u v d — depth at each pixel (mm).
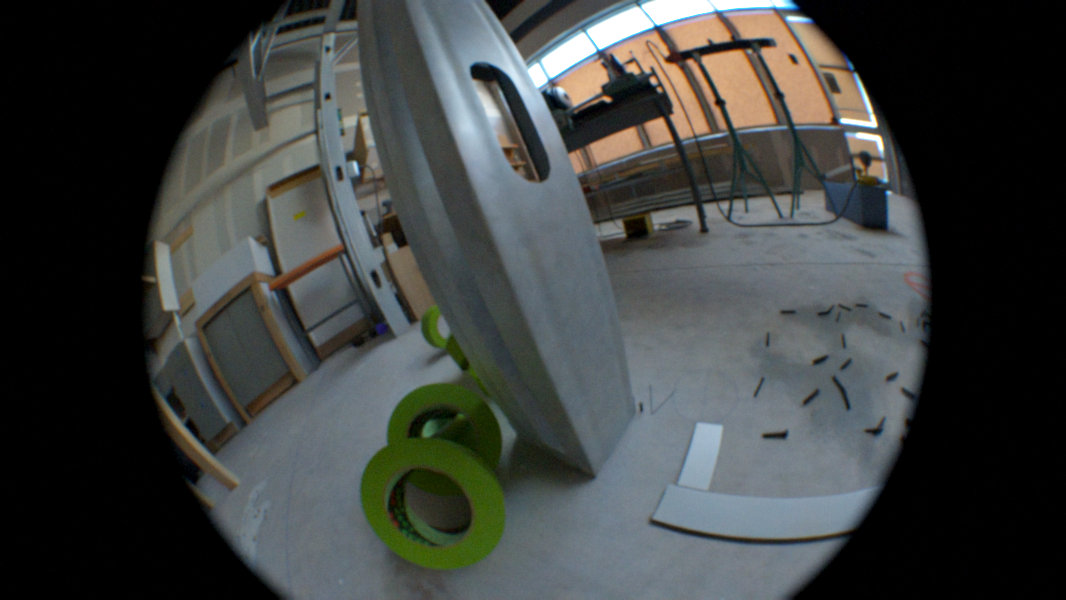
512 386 177
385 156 130
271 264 998
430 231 131
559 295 125
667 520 98
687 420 183
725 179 1617
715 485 105
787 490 50
